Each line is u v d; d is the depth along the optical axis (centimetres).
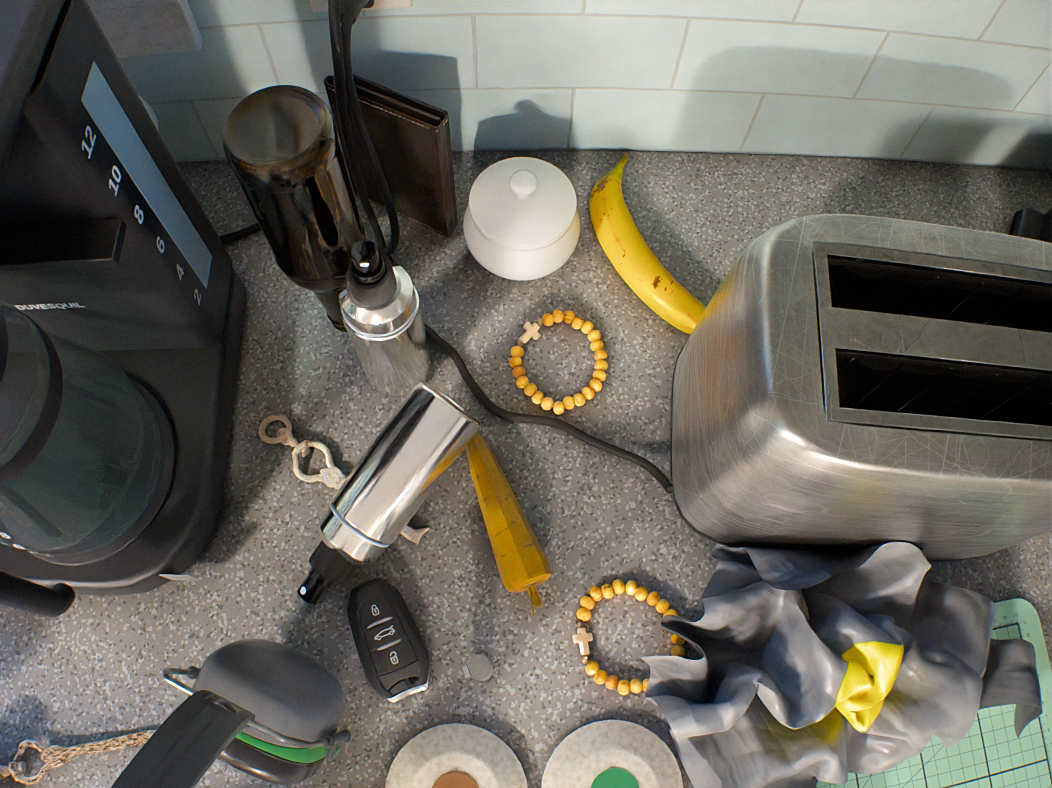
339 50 43.7
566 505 55.6
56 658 50.8
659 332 60.7
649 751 48.4
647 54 56.2
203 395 53.7
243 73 56.7
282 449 56.8
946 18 51.4
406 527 54.4
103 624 51.8
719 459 44.4
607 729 49.1
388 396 58.4
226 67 56.0
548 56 56.4
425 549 54.3
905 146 65.6
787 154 67.5
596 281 62.2
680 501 53.3
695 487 49.5
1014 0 49.1
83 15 33.3
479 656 43.7
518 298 61.6
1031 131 62.6
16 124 28.7
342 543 49.9
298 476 55.6
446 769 47.5
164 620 52.0
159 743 32.9
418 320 50.8
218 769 48.5
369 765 48.9
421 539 54.6
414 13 52.2
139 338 52.6
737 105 61.4
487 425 57.7
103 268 43.5
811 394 38.5
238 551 54.0
